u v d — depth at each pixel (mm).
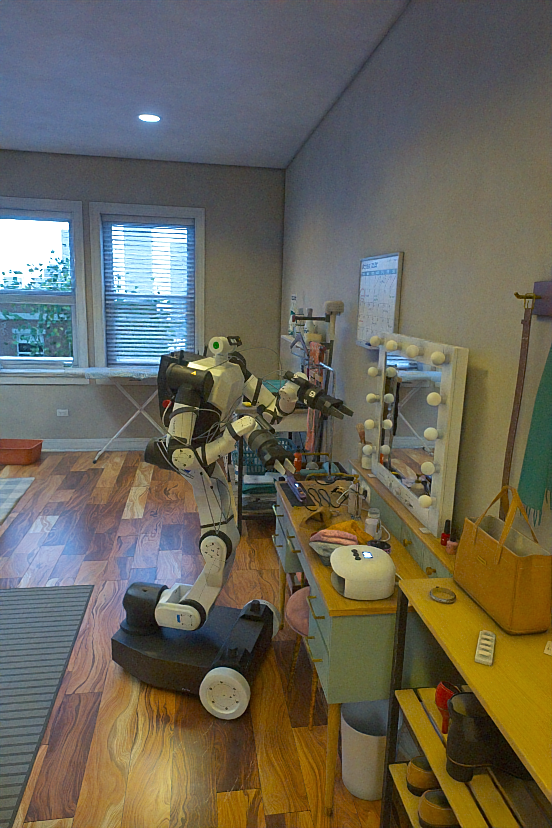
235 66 3125
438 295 2111
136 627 2509
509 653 1233
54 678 2448
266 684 2455
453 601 1426
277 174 5609
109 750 2081
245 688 2205
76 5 2519
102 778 1962
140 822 1806
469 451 1874
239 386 2295
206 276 5713
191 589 2436
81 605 3014
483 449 1784
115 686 2414
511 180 1629
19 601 3035
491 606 1347
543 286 1450
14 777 1954
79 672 2495
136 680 2455
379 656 1710
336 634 1673
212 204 5578
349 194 3314
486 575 1366
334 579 1802
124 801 1879
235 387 2239
